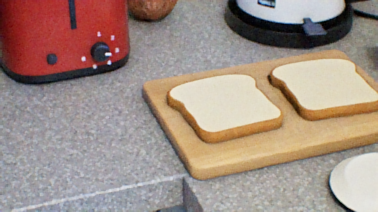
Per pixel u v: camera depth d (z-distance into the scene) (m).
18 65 0.958
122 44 0.991
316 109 0.871
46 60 0.954
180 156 0.837
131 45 1.068
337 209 0.770
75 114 0.917
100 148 0.858
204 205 0.774
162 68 1.014
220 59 1.036
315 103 0.882
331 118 0.879
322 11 1.056
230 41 1.081
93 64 0.980
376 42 1.081
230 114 0.861
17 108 0.928
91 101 0.942
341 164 0.811
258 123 0.846
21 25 0.928
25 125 0.896
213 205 0.775
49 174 0.817
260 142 0.837
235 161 0.810
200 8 1.173
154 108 0.906
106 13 0.955
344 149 0.855
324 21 1.065
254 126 0.845
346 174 0.786
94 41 0.966
